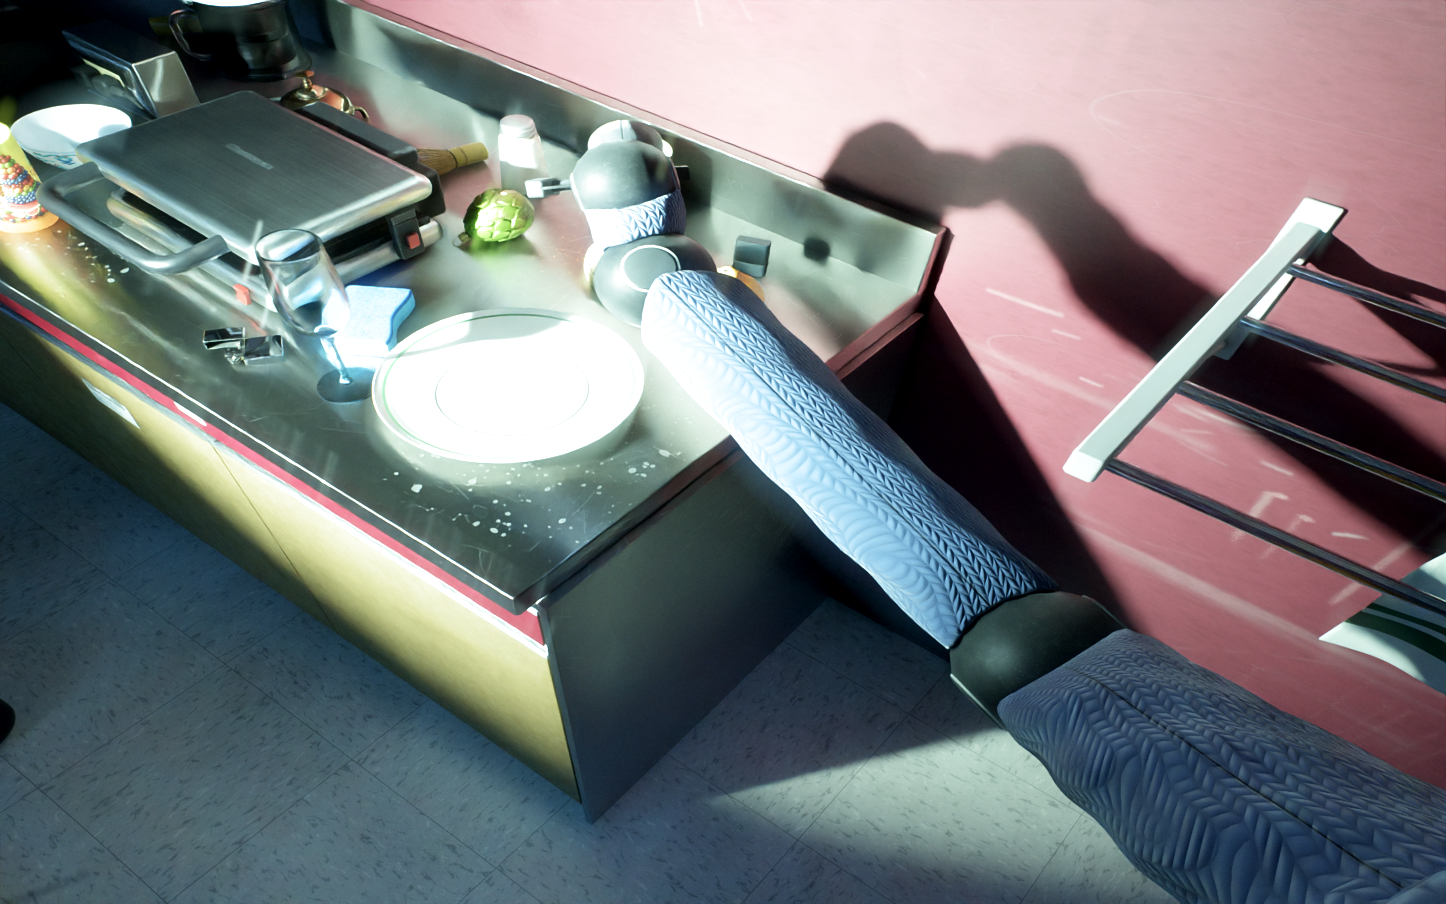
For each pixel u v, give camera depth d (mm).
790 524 1361
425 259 1186
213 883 1510
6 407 2146
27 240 1176
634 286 740
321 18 1484
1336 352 777
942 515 692
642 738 1484
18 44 1479
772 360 718
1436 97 770
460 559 894
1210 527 1217
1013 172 1022
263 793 1603
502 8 1283
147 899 1494
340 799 1601
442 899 1505
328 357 1065
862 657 1816
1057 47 905
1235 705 467
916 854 1580
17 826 1560
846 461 698
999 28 924
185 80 1344
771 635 1723
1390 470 695
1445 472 986
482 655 1183
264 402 1016
